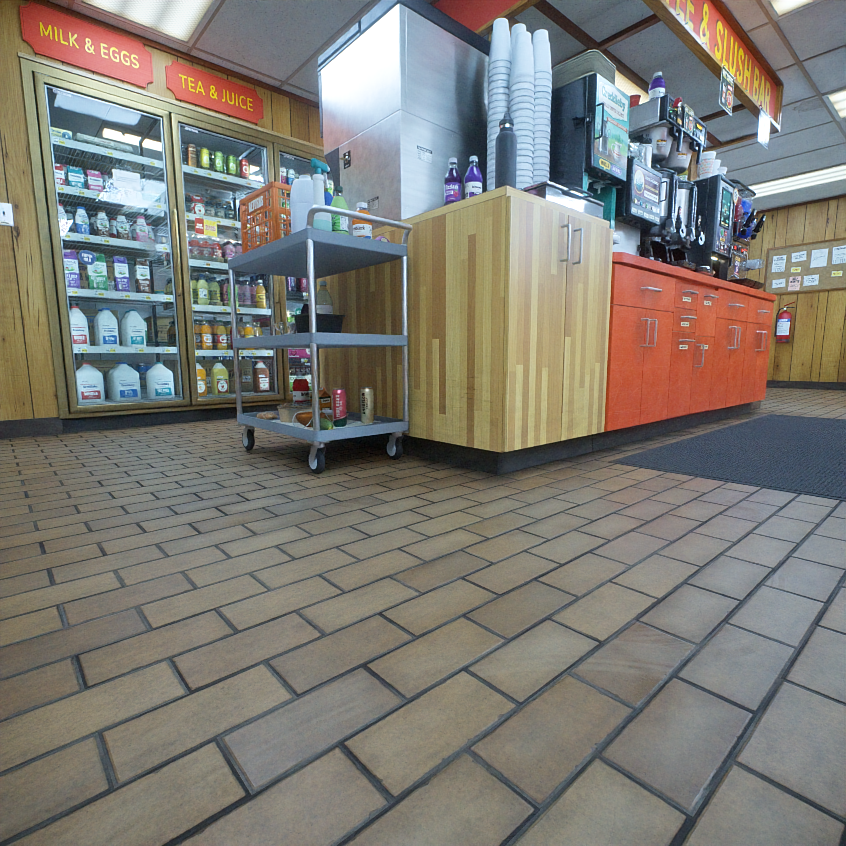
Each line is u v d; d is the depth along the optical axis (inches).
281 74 131.46
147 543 45.92
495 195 64.54
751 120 134.50
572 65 86.20
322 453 71.81
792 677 26.39
